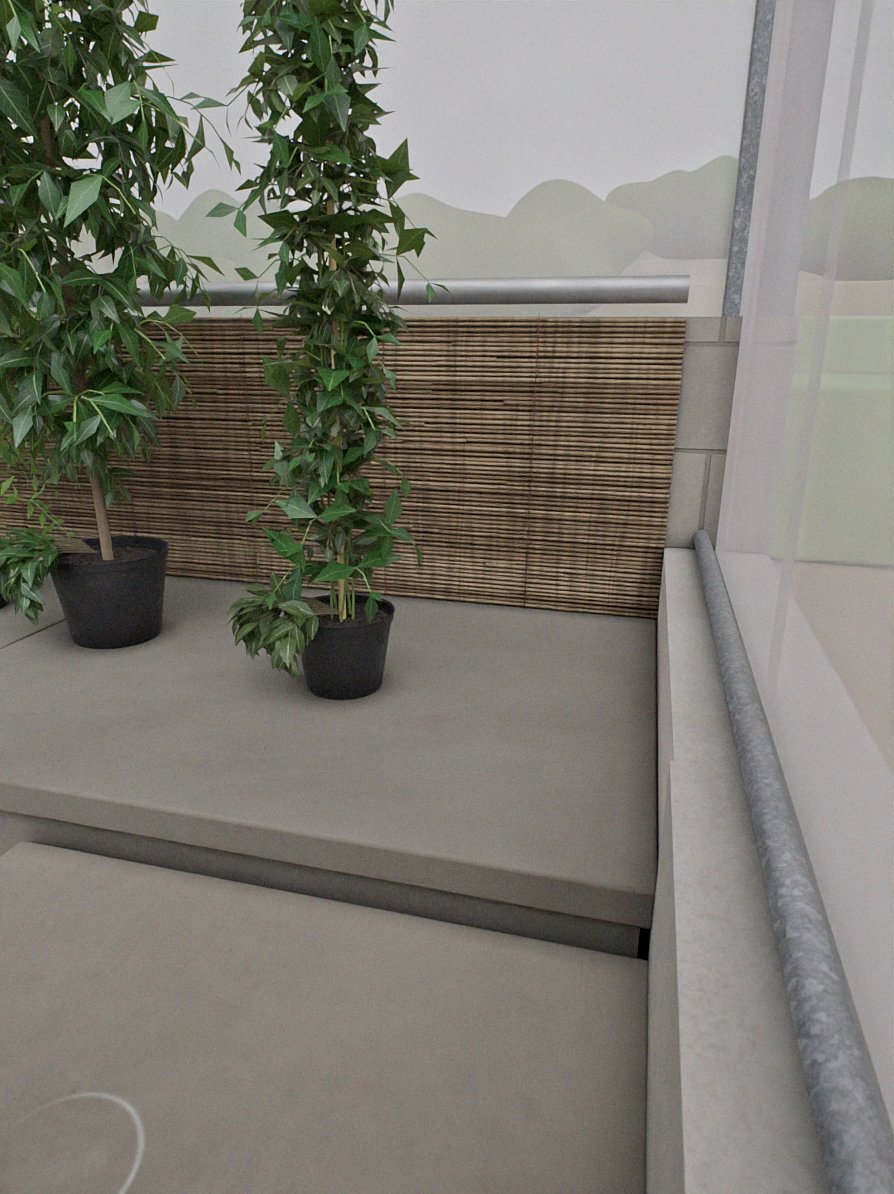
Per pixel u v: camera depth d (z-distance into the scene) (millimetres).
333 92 910
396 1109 651
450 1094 664
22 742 1086
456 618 1611
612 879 816
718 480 1517
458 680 1306
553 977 790
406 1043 713
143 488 1836
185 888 915
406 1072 684
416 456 1643
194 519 1824
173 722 1149
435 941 837
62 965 799
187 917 868
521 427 1570
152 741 1093
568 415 1540
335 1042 713
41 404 1242
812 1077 387
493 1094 665
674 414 1490
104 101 1141
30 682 1282
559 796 967
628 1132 633
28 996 760
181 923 859
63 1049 703
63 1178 594
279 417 1698
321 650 1191
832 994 426
